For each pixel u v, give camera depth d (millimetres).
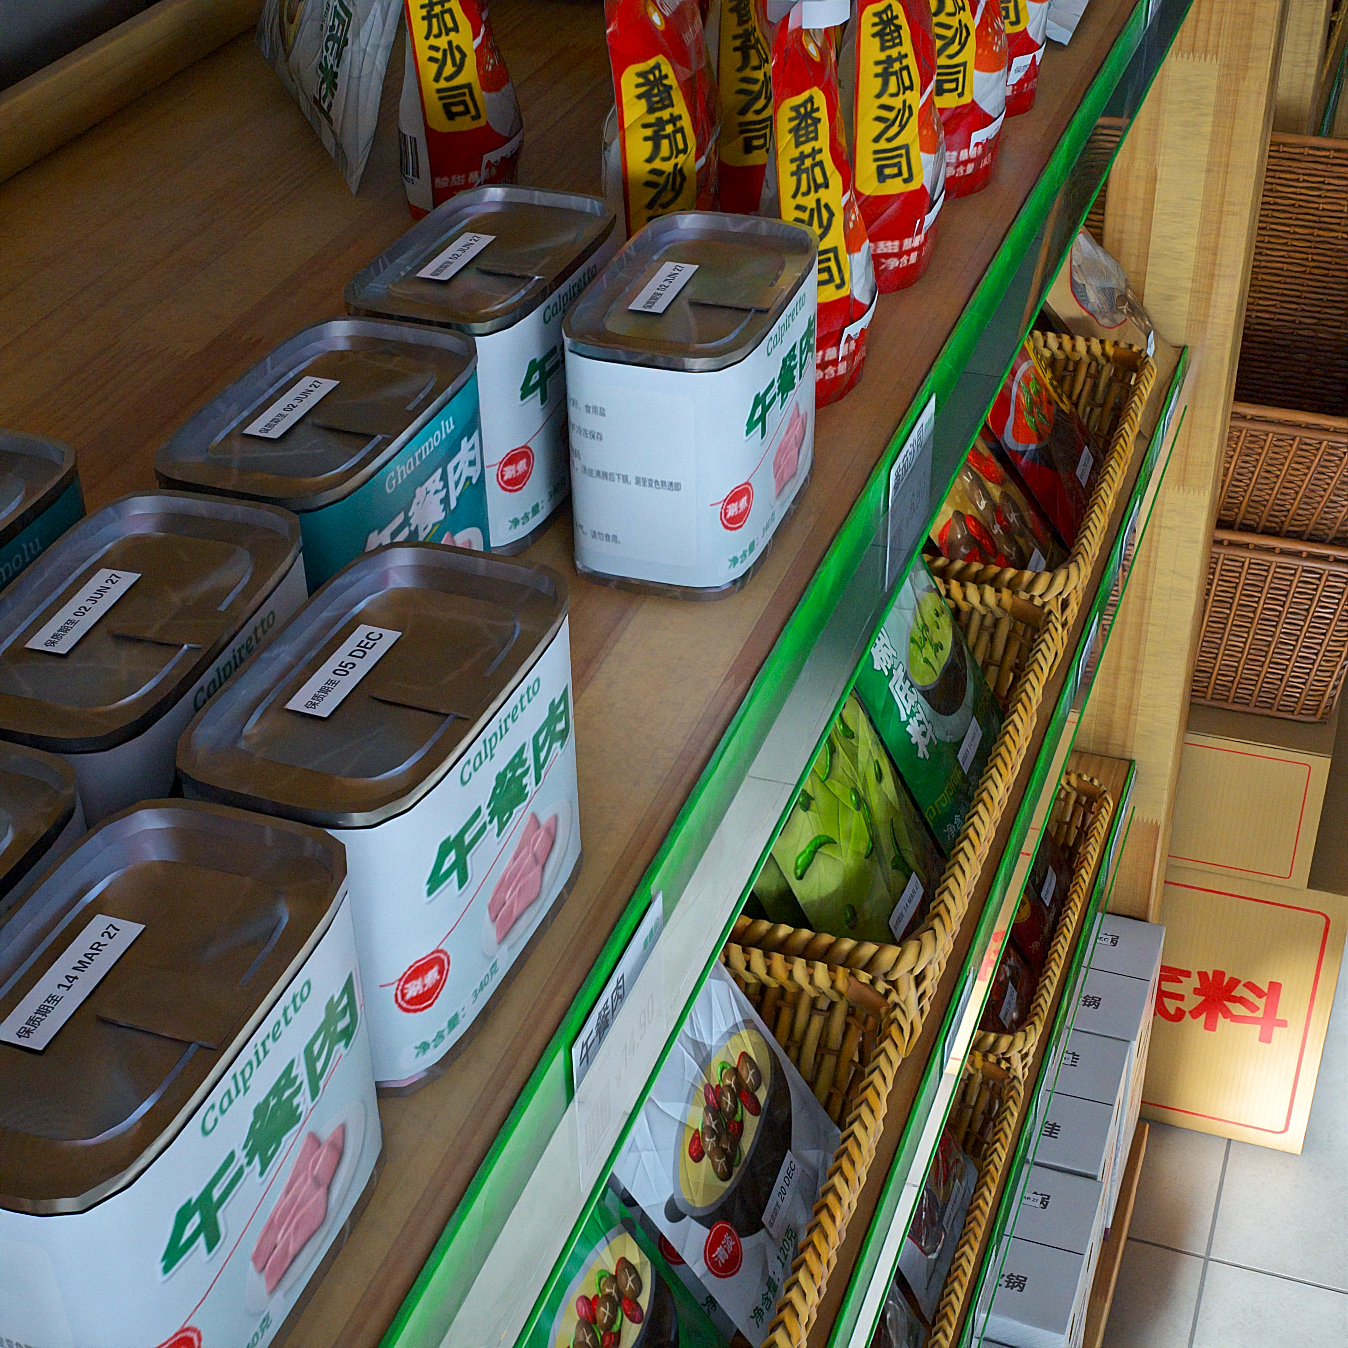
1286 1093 2163
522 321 601
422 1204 429
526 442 621
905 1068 1008
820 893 982
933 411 722
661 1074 854
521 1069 460
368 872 420
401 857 422
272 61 993
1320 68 2138
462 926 450
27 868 405
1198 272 1596
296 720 443
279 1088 381
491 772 448
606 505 604
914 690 1104
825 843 988
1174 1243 2111
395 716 443
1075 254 1510
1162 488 1702
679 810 534
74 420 710
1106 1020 1831
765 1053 914
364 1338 402
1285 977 2084
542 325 613
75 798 419
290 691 452
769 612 606
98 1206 337
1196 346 1628
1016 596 1184
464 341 580
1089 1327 1874
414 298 613
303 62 920
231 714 445
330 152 902
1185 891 2068
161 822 414
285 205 859
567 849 500
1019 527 1305
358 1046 414
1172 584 1745
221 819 411
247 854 407
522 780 465
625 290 613
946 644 1153
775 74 636
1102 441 1475
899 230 767
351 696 450
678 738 558
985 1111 1506
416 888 429
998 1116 1445
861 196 758
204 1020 368
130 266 812
